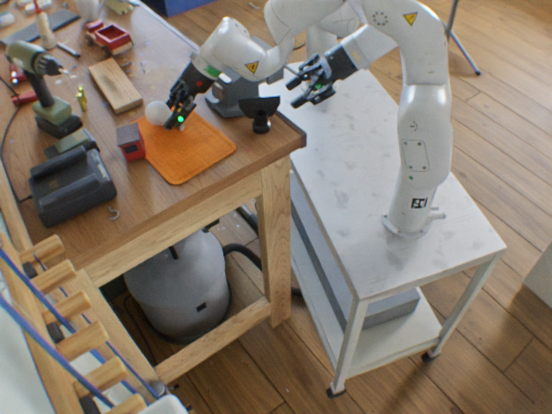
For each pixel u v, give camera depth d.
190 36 3.182
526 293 1.762
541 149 2.342
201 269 1.410
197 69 0.994
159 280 1.361
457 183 1.180
